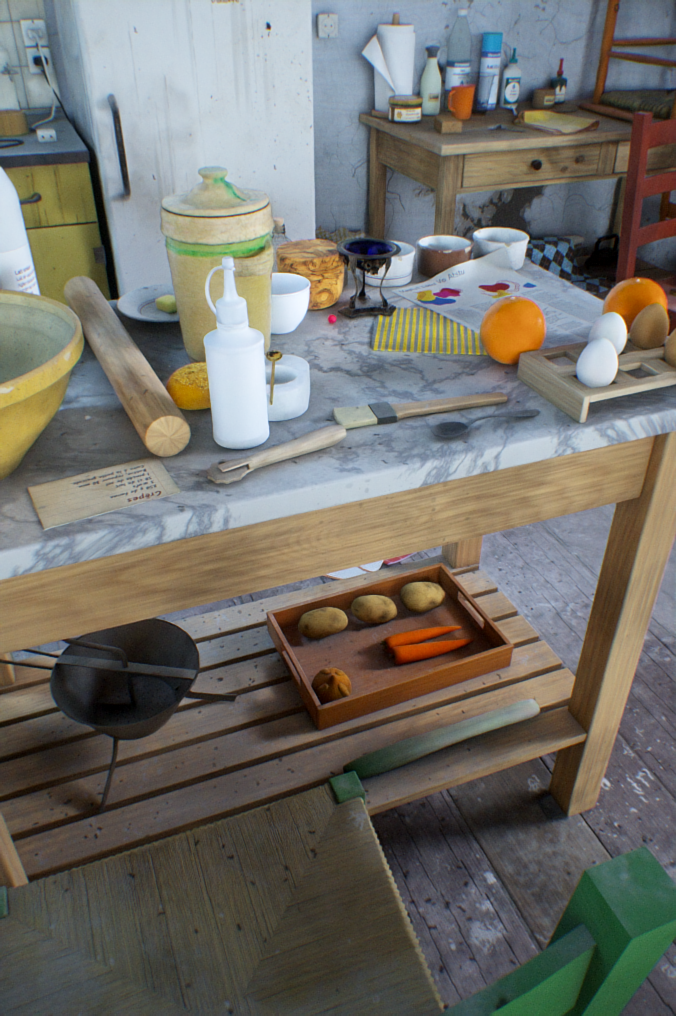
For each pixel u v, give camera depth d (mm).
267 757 1247
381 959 765
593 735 1279
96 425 861
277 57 1942
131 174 1962
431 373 968
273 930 795
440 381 950
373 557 918
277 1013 734
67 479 770
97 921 797
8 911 804
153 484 763
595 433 865
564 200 3149
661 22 2902
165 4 1800
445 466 811
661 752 1517
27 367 837
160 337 1058
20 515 723
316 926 795
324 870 842
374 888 822
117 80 1845
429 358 1004
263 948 782
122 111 1882
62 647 1745
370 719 1300
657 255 3466
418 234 2997
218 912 806
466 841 1364
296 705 1324
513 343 941
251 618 1497
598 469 979
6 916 797
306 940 785
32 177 1928
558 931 396
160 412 784
